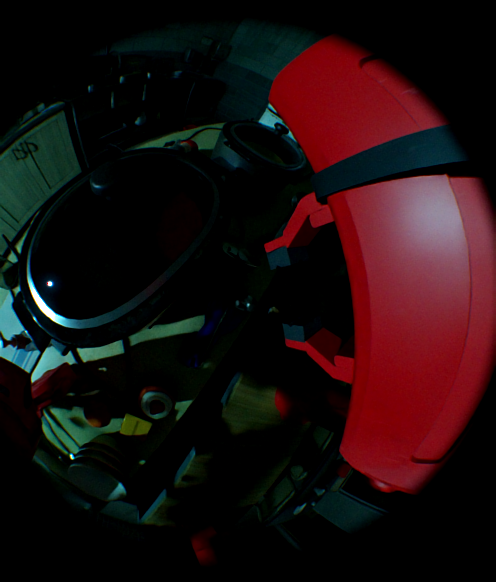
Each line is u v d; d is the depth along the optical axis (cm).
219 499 22.6
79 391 20.5
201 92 138.5
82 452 12.3
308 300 175.2
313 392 29.5
